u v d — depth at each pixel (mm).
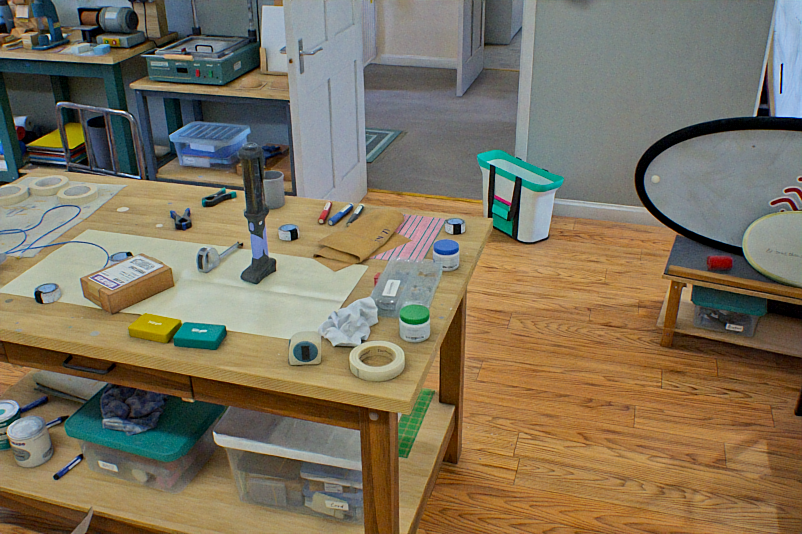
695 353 3221
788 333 3164
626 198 4273
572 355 3220
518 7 8327
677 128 4028
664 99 3981
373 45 7407
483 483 2585
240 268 2083
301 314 1877
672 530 2395
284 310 1894
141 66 4756
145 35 4427
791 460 2655
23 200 2499
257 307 1908
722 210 3182
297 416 1777
